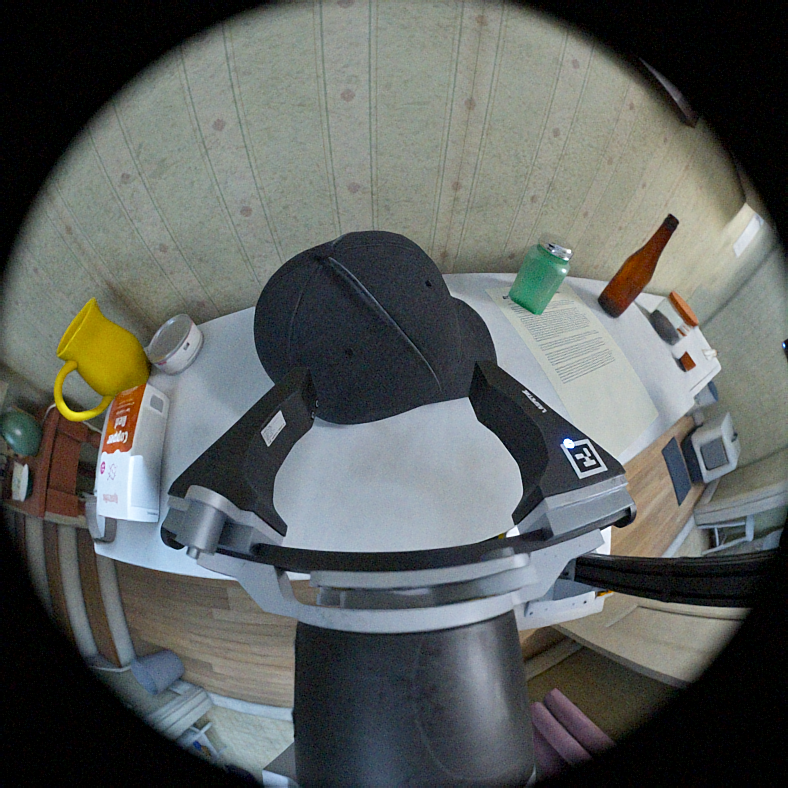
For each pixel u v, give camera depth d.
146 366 0.230
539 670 0.448
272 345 0.146
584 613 0.331
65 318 0.132
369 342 0.142
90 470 0.571
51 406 0.183
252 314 0.290
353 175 0.191
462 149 0.176
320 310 0.137
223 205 0.170
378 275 0.136
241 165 0.140
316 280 0.138
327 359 0.145
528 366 0.261
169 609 0.534
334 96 0.105
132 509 0.126
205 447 0.203
